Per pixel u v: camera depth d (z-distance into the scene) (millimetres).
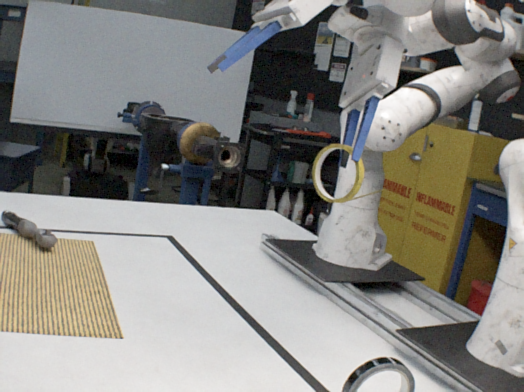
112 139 4644
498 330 911
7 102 6024
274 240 1495
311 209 4588
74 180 4480
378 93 859
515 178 925
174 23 3611
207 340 965
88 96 3528
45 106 3442
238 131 3952
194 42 3691
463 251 2822
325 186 4477
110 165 6411
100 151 4720
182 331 982
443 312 1232
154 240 1473
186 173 2520
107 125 3619
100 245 1353
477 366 897
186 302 1114
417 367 977
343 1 851
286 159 4857
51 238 1211
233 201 5658
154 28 3573
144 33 3558
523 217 911
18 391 687
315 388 857
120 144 6700
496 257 3095
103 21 3443
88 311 979
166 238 1509
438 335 1018
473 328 1075
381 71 849
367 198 1353
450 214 2918
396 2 833
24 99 3381
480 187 2696
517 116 2796
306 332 1068
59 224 1452
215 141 2367
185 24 3639
